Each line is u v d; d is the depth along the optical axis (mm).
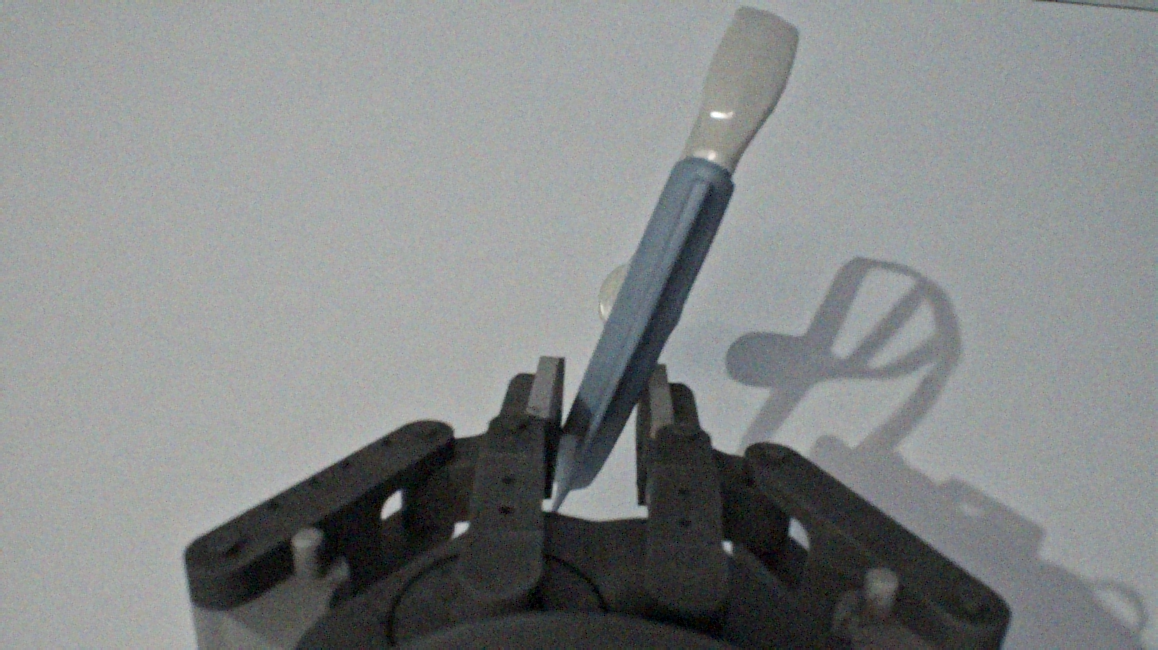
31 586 375
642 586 120
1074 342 494
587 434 185
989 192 558
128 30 586
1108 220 552
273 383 441
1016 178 567
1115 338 498
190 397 433
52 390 430
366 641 107
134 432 420
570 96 579
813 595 143
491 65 591
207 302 466
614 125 567
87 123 534
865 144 574
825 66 617
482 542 115
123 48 575
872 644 120
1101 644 396
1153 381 483
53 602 372
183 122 540
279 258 486
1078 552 421
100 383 434
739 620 114
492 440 159
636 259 172
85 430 419
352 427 431
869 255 520
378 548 146
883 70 620
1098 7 688
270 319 463
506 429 164
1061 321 502
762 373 466
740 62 174
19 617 368
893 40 641
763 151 563
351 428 430
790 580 152
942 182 560
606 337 180
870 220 536
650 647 73
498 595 104
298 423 430
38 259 474
